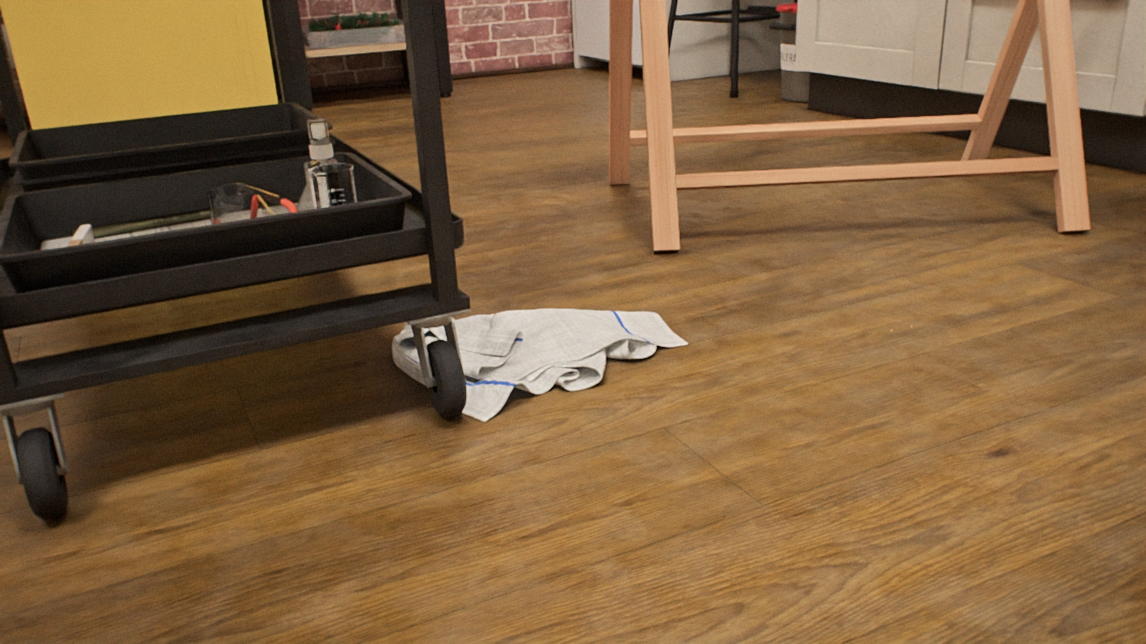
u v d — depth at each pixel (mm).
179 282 762
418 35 763
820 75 2348
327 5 3027
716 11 2895
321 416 906
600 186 1729
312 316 831
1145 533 677
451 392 852
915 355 979
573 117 2447
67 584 675
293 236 814
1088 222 1335
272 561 690
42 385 722
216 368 1024
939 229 1390
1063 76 1351
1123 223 1379
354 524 731
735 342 1031
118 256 755
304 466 818
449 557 686
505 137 2224
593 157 1970
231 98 2493
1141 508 706
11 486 807
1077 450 788
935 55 1950
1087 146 1739
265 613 635
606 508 737
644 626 607
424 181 812
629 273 1263
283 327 809
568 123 2366
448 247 836
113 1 2301
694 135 1658
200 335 799
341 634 612
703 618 612
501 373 973
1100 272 1189
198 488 791
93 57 2321
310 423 893
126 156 1012
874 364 963
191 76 2433
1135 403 861
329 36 2828
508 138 2211
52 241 921
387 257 834
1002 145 1906
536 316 1055
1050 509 710
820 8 2240
